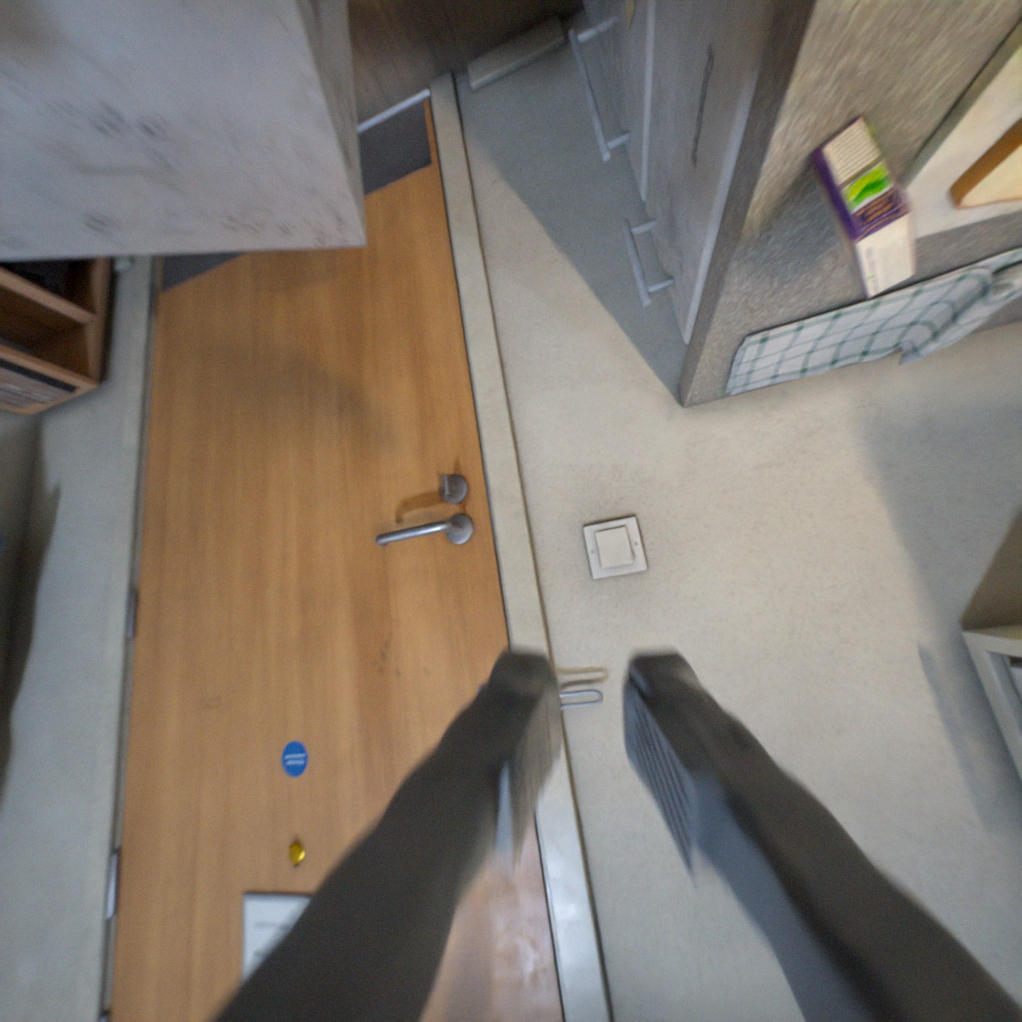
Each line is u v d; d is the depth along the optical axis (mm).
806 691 507
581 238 724
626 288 680
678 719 89
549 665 111
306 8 207
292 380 868
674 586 573
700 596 561
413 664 667
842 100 224
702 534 575
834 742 490
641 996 498
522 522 642
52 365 940
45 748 877
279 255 956
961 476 502
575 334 692
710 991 480
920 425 524
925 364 535
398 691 666
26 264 946
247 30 188
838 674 501
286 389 868
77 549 970
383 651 687
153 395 996
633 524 597
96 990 711
